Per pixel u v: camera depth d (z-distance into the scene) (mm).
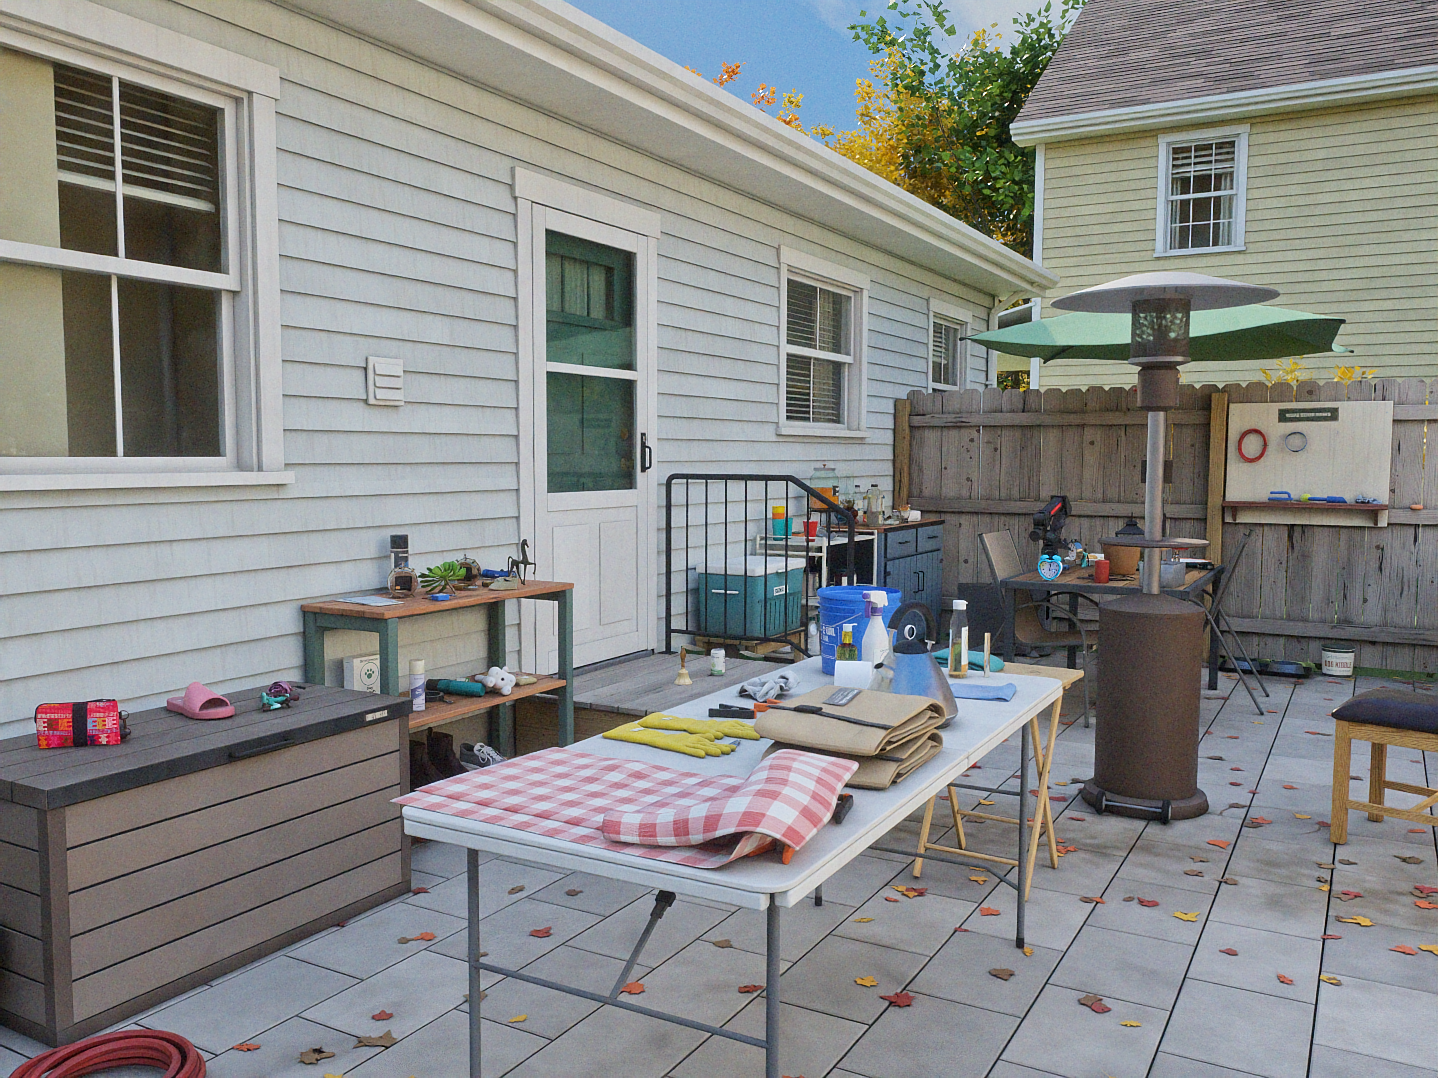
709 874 1743
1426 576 7162
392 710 3528
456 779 2223
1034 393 8269
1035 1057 2661
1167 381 4413
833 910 3511
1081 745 5516
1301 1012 2880
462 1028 2783
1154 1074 2587
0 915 2757
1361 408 7225
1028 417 8263
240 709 3436
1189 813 4403
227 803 3047
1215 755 5342
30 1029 2725
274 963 3132
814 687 3141
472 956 2142
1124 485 8008
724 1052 2677
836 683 2915
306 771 3270
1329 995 2970
